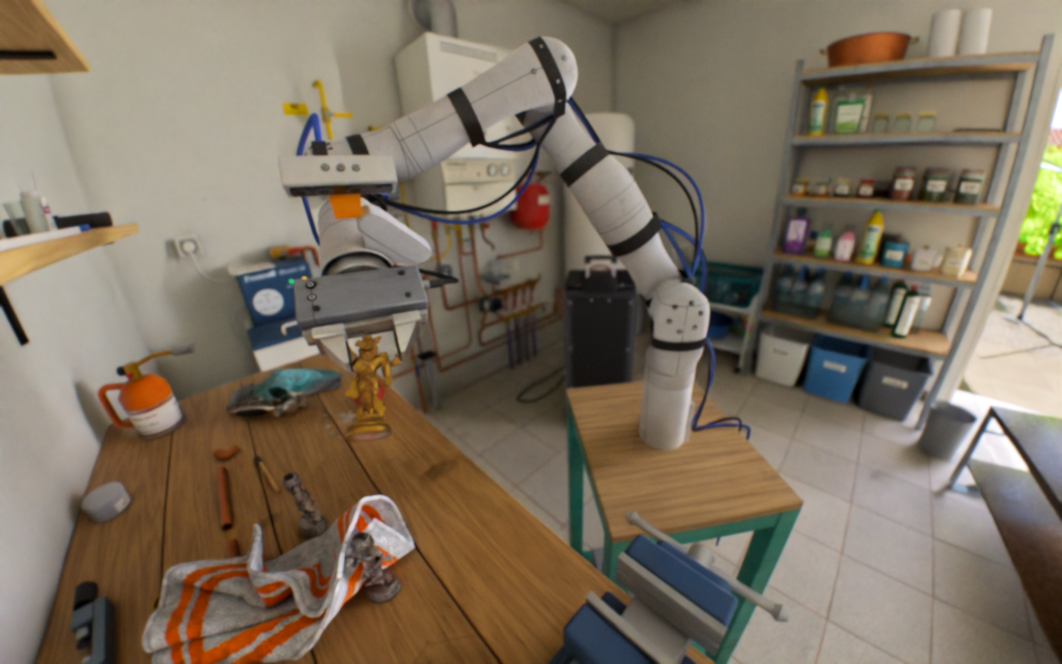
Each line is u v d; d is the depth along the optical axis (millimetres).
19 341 465
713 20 2130
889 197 1598
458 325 2274
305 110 1405
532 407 2167
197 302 1300
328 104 1461
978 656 782
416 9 1598
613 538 508
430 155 442
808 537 1254
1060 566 820
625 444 690
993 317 2946
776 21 1900
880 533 1221
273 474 570
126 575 383
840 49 1529
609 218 519
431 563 424
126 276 1120
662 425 648
